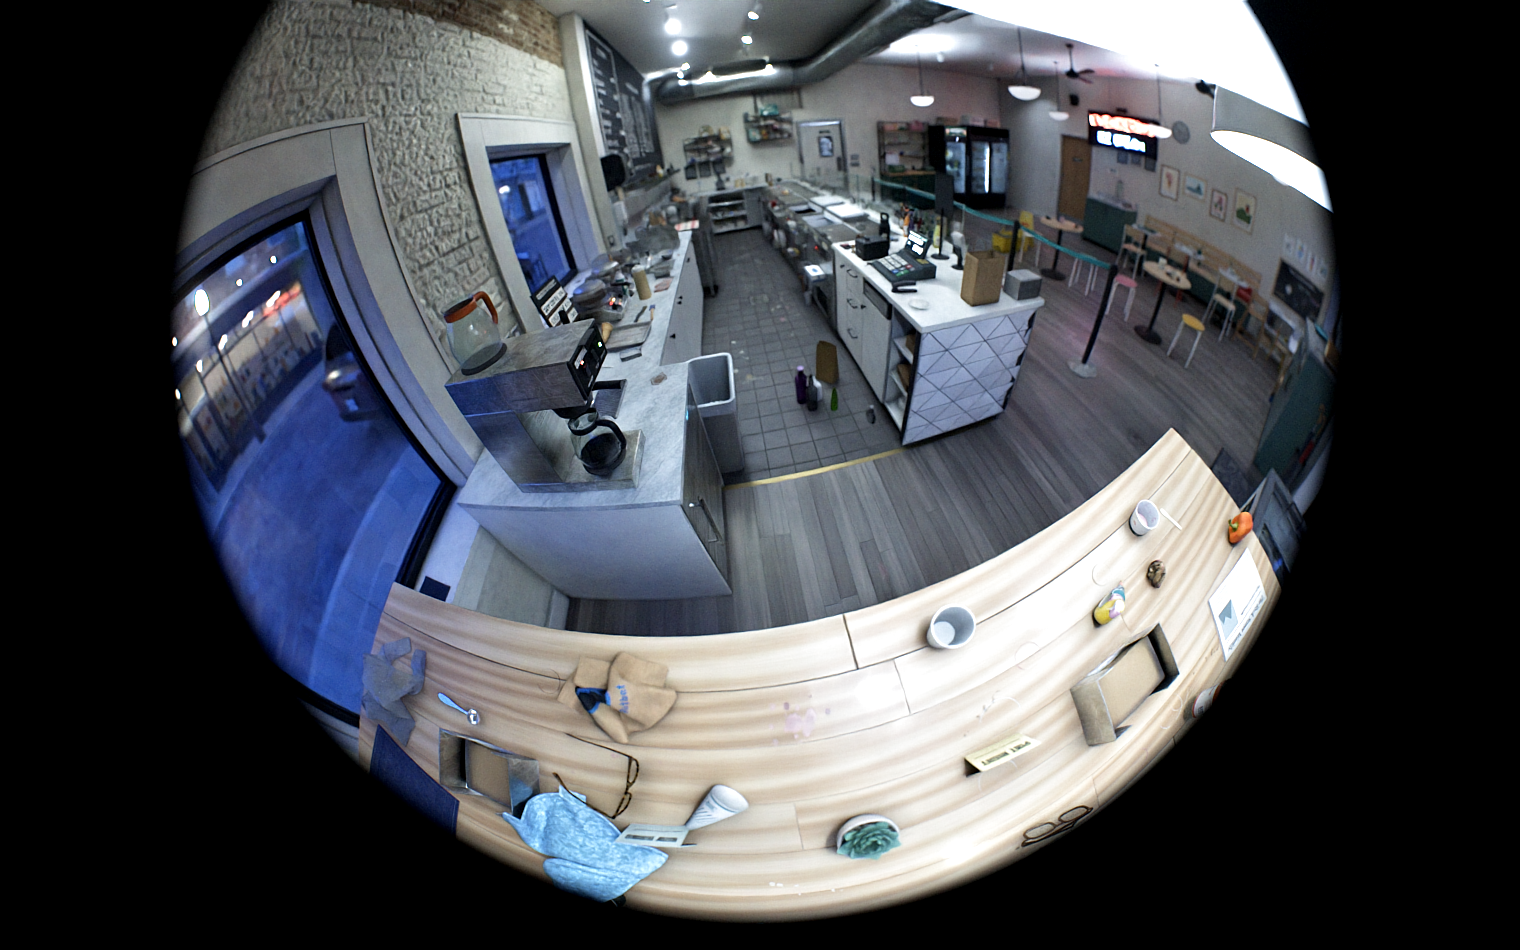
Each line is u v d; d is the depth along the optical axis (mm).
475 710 228
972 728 219
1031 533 1252
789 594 1325
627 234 3312
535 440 806
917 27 2292
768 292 4231
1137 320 2449
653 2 2259
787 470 1984
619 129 3360
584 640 438
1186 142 1946
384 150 654
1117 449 1418
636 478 931
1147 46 103
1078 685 180
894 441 2032
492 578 901
